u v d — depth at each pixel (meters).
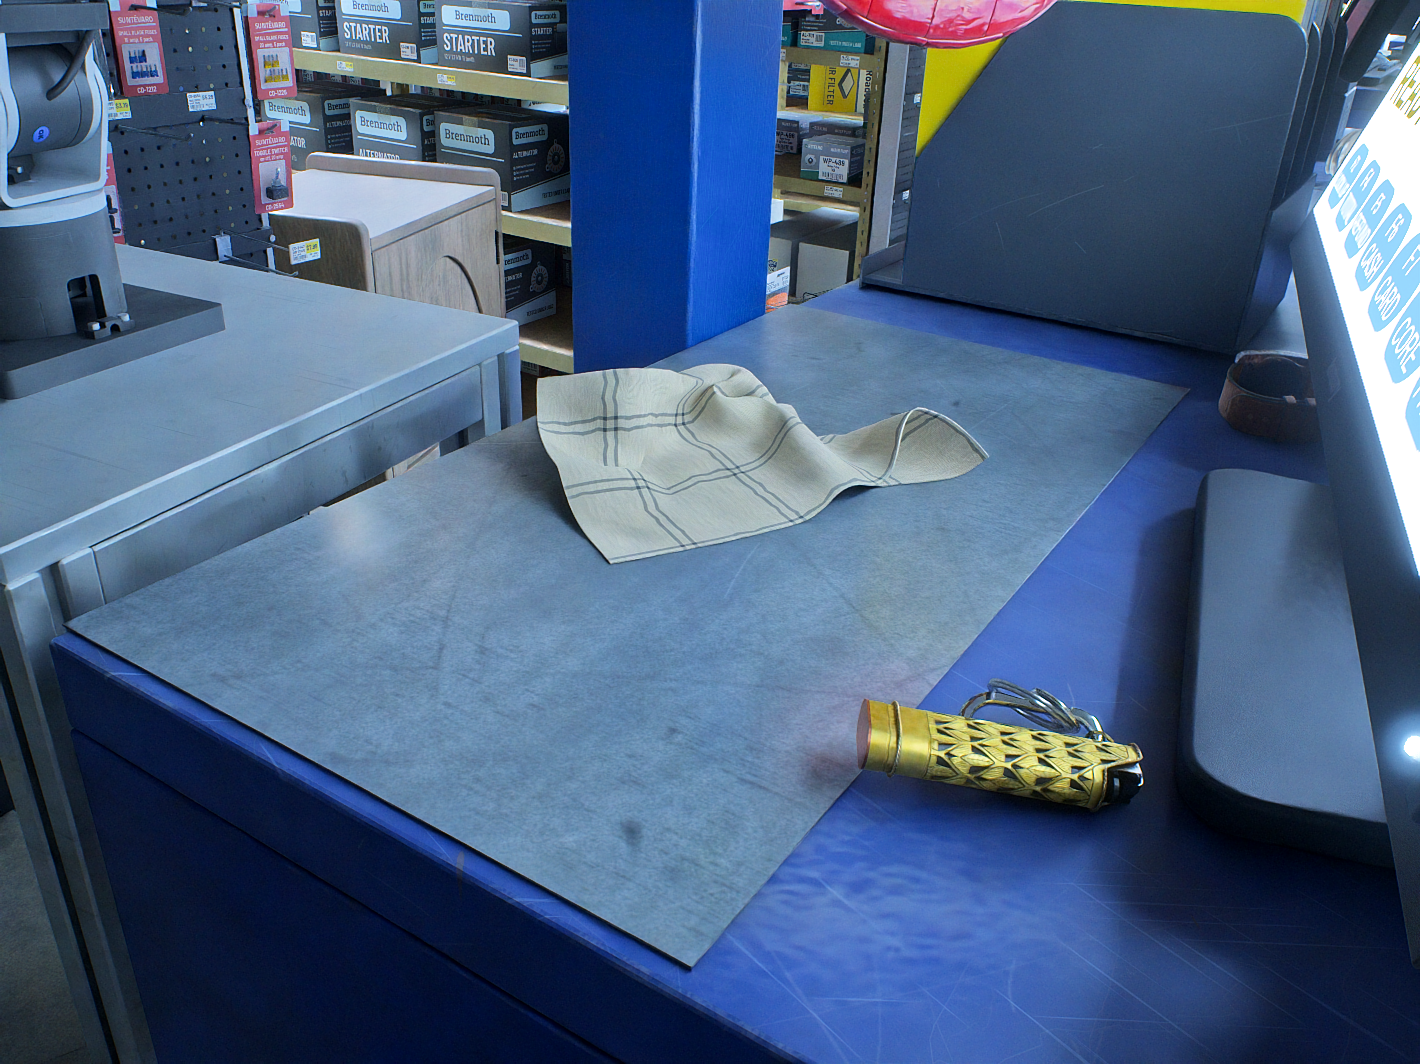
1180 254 0.692
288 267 2.078
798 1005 0.267
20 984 1.487
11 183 0.637
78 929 0.561
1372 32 0.822
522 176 2.784
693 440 0.541
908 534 0.477
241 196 1.808
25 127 0.585
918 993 0.271
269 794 0.341
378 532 0.460
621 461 0.513
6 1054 1.396
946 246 0.769
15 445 0.540
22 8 0.562
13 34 0.568
